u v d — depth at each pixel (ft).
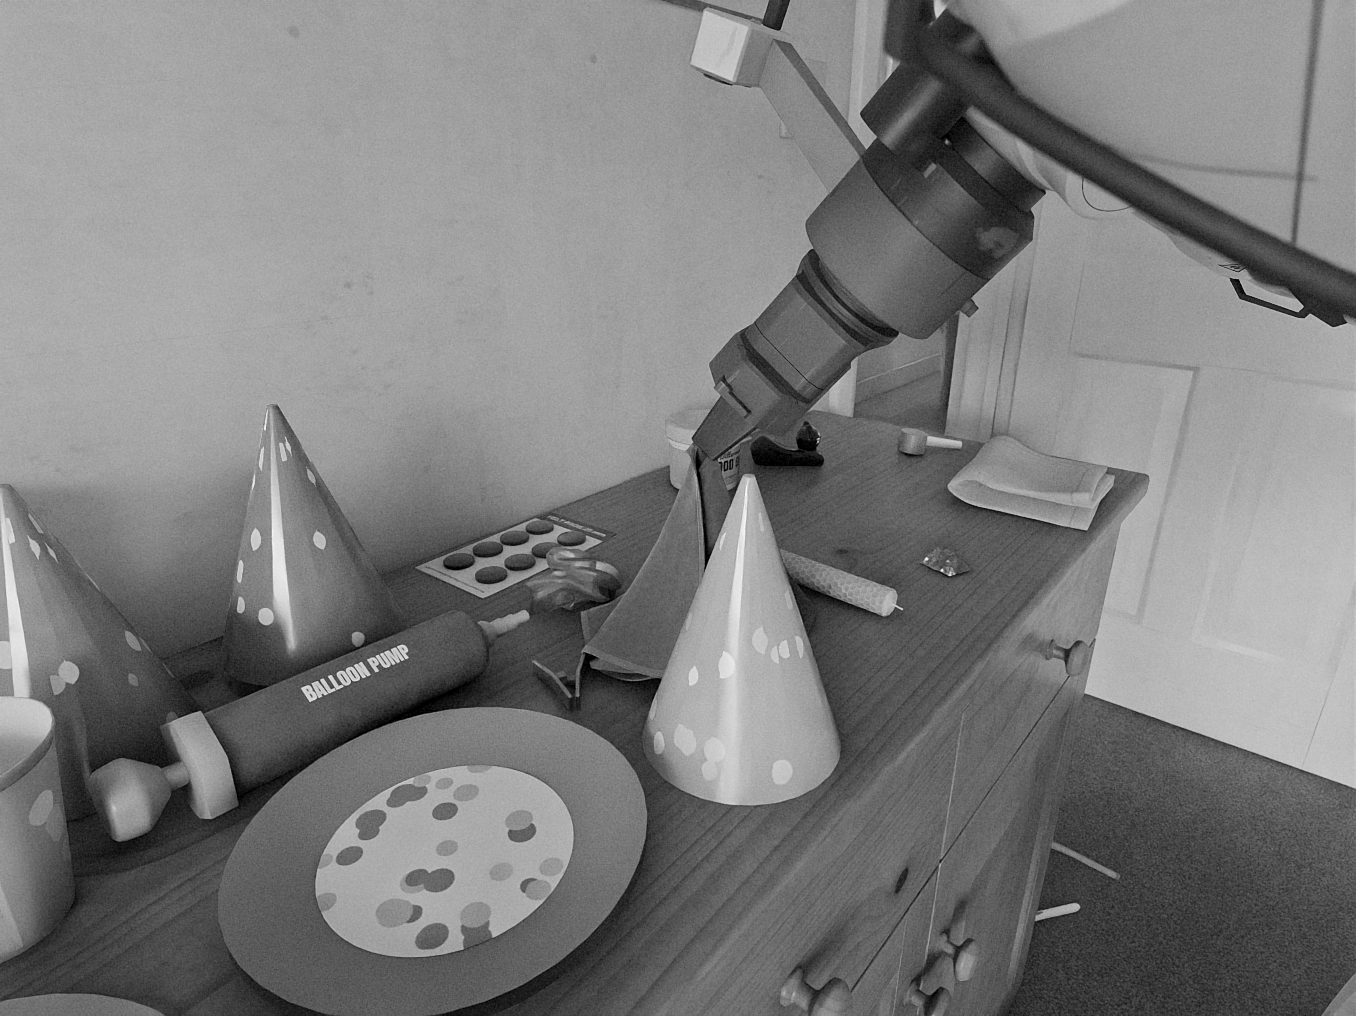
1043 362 5.774
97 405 1.610
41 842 1.063
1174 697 5.854
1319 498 4.979
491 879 1.152
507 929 1.075
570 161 2.367
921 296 1.250
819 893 1.439
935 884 2.070
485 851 1.200
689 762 1.356
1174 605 5.678
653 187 2.652
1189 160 0.335
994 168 1.154
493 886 1.140
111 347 1.605
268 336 1.830
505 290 2.298
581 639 1.814
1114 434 5.621
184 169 1.629
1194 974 4.083
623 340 2.714
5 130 1.410
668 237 2.763
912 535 2.348
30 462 1.548
